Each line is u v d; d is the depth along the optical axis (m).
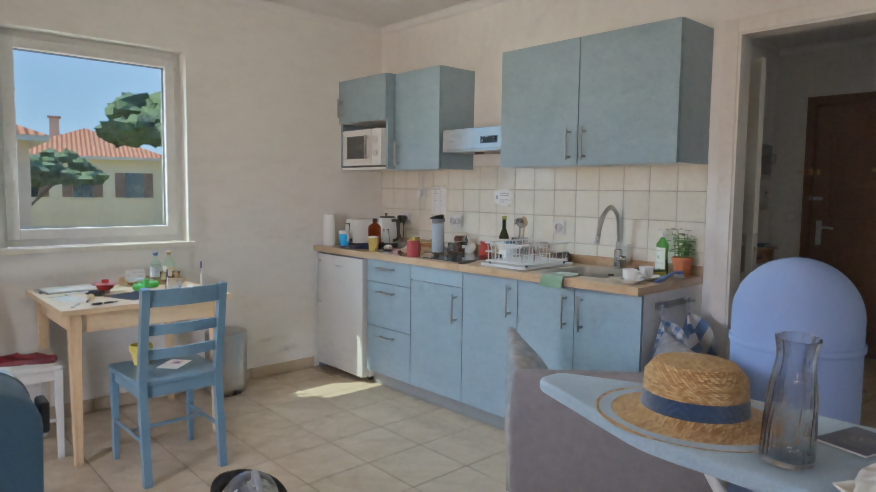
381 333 4.158
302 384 4.272
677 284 2.975
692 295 3.091
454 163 4.157
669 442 1.094
